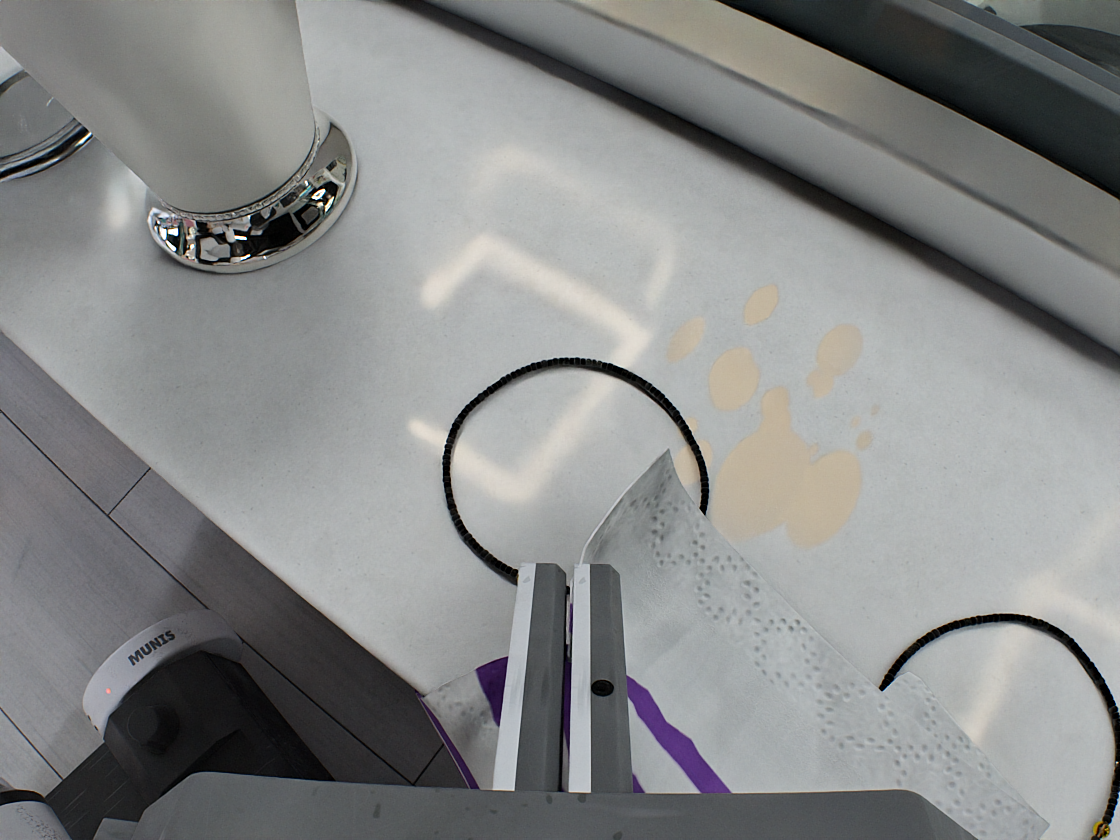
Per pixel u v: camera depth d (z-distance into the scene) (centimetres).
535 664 12.6
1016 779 16.2
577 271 22.1
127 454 115.0
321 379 21.0
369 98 25.3
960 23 22.0
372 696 99.7
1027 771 16.3
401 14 27.1
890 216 22.0
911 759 15.5
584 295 21.8
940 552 18.5
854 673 16.8
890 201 21.5
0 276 23.0
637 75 23.8
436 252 22.6
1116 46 40.0
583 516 19.2
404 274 22.3
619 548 16.9
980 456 19.4
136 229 23.5
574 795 9.1
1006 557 18.3
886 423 19.9
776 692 16.9
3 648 103.2
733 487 19.3
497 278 22.1
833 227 22.5
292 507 19.5
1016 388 20.2
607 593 14.3
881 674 17.4
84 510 111.5
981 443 19.6
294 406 20.7
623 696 12.1
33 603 105.8
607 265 22.2
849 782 15.7
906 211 21.4
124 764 79.5
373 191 23.6
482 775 17.6
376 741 97.4
